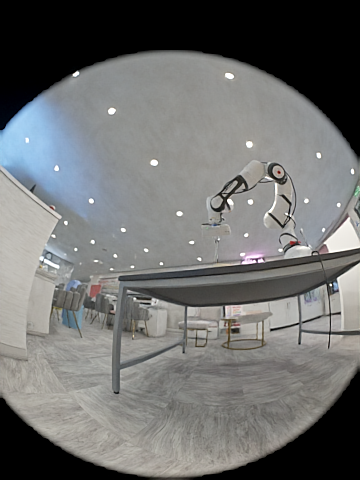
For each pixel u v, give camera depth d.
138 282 0.632
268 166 0.364
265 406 0.187
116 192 1.743
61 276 4.483
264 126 0.497
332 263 0.229
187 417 0.261
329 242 0.632
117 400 0.340
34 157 0.596
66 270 4.772
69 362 0.547
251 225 2.205
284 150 0.655
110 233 2.846
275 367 0.555
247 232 2.433
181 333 3.368
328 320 0.940
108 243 3.293
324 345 0.370
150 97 0.422
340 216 0.817
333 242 0.560
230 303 1.471
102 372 0.608
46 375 0.252
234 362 0.941
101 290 5.660
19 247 0.379
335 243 0.527
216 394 0.444
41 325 0.728
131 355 1.153
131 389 0.487
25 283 0.413
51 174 1.081
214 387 0.535
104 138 0.855
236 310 1.875
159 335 2.574
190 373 0.805
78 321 1.718
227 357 1.134
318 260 0.277
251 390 0.384
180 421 0.234
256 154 0.913
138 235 2.906
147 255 3.870
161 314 2.753
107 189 1.665
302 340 0.843
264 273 0.400
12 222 0.302
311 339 0.705
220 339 2.299
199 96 0.387
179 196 1.826
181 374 0.788
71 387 0.289
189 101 0.470
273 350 0.963
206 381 0.639
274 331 2.074
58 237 2.948
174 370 0.871
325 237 1.680
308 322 1.661
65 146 0.749
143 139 0.961
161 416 0.269
